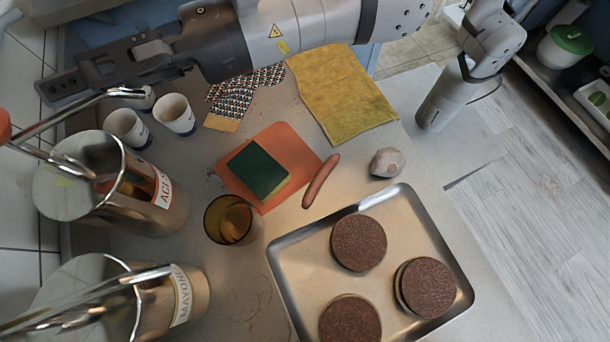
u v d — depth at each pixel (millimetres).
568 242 1261
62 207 254
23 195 319
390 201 459
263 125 528
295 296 397
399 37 262
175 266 339
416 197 447
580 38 1294
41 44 463
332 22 227
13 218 294
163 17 664
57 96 168
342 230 406
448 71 524
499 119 1575
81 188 262
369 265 385
